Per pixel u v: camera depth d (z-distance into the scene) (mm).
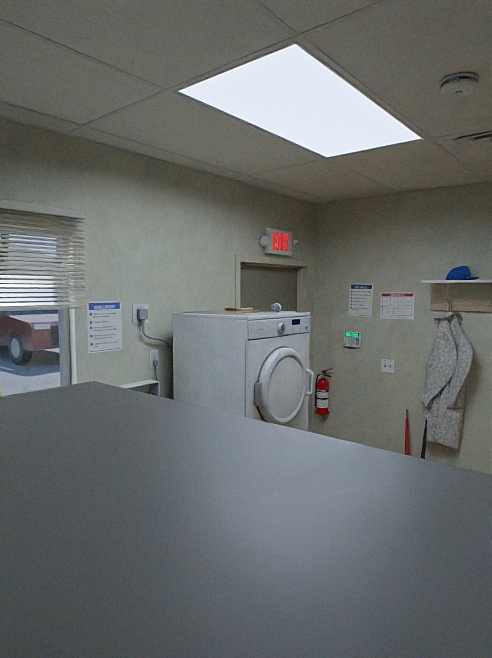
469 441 3391
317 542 162
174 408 344
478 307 3273
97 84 1709
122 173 2530
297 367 2639
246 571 145
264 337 2444
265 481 214
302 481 214
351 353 3969
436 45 1416
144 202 2657
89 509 186
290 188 3482
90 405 351
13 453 248
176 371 2711
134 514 182
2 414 324
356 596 133
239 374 2392
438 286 3461
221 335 2456
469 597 132
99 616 124
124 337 2610
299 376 2660
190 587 137
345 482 213
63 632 118
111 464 234
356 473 224
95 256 2435
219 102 1883
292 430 292
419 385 3606
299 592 135
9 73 1613
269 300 3794
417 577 142
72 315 2376
